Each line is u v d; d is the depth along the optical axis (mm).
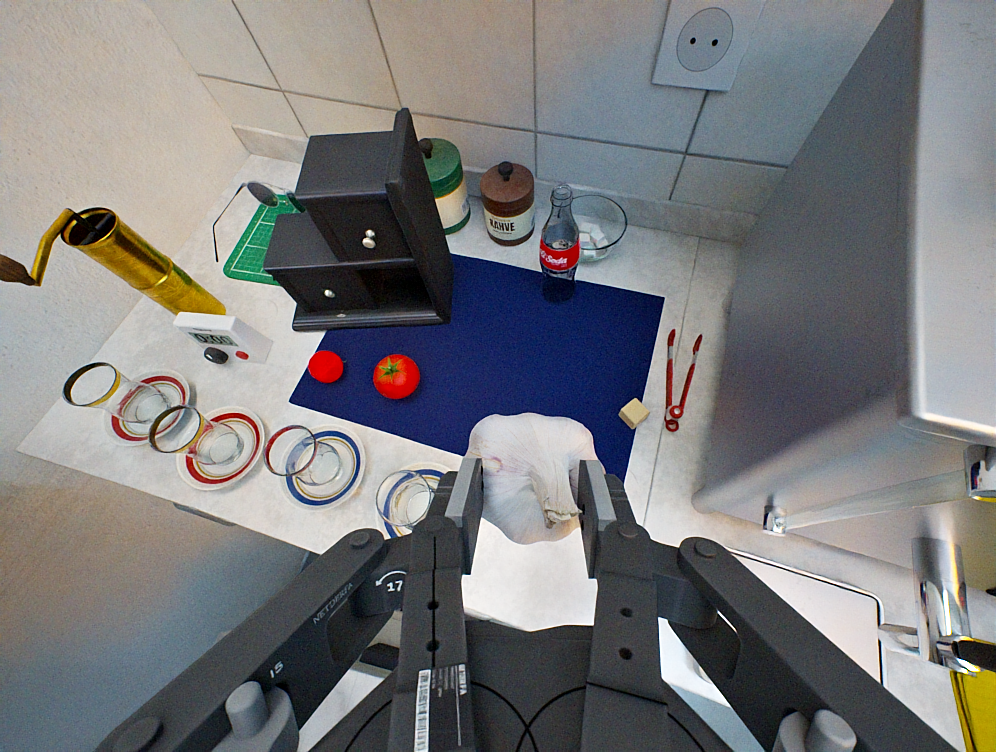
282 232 530
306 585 95
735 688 92
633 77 476
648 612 82
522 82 516
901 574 446
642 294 596
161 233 666
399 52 531
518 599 459
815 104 450
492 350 577
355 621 109
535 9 449
